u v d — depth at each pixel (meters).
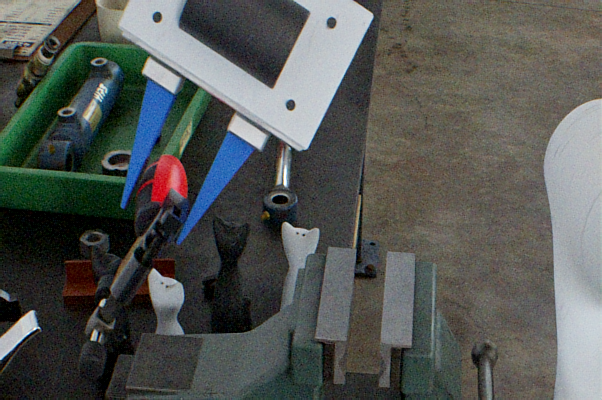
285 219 1.390
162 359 1.009
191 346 1.028
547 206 3.442
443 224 3.299
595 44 4.434
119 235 1.345
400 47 4.205
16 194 1.346
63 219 1.358
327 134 1.586
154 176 0.733
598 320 0.938
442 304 3.003
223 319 1.198
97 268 1.102
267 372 0.971
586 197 0.881
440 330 1.022
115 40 1.674
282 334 1.000
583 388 0.930
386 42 4.227
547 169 0.953
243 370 0.999
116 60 1.614
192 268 1.309
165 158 0.757
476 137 3.725
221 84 0.700
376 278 3.058
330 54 0.706
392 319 0.961
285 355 0.969
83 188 1.340
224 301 1.194
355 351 2.814
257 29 0.676
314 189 1.470
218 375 0.998
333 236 1.392
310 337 0.939
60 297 1.240
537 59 4.256
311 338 0.938
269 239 1.372
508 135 3.761
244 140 0.726
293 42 0.681
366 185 3.418
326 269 1.005
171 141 1.408
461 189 3.460
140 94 1.617
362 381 1.045
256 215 1.409
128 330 1.156
